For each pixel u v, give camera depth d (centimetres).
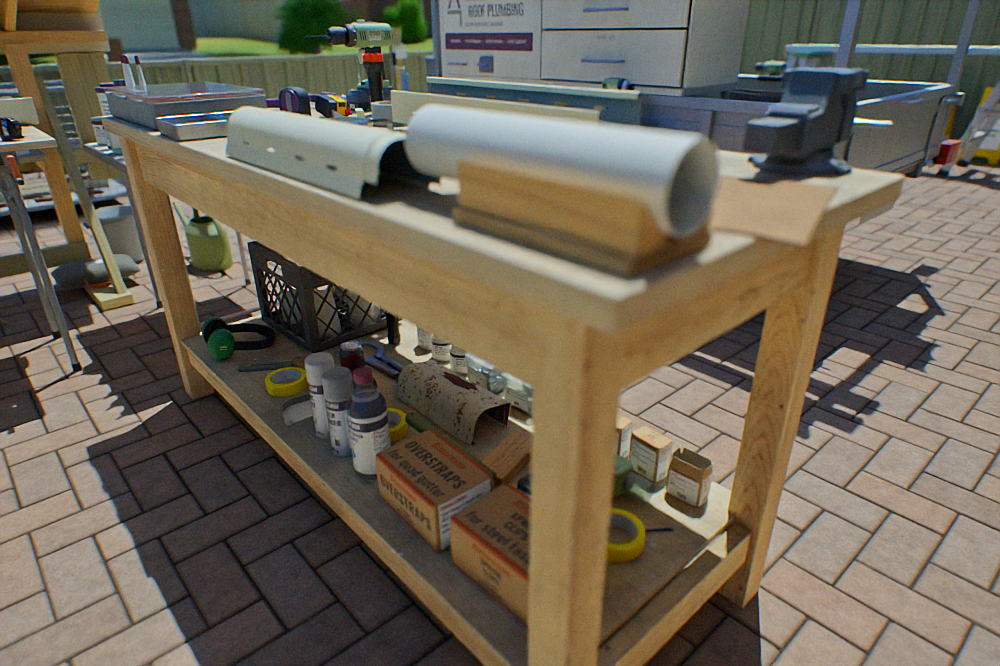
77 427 192.6
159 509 159.2
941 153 295.7
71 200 293.9
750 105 224.6
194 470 173.3
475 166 70.1
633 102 108.3
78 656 121.8
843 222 83.8
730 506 124.2
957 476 167.3
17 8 265.6
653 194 55.8
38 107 274.9
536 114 110.6
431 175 89.8
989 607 129.7
